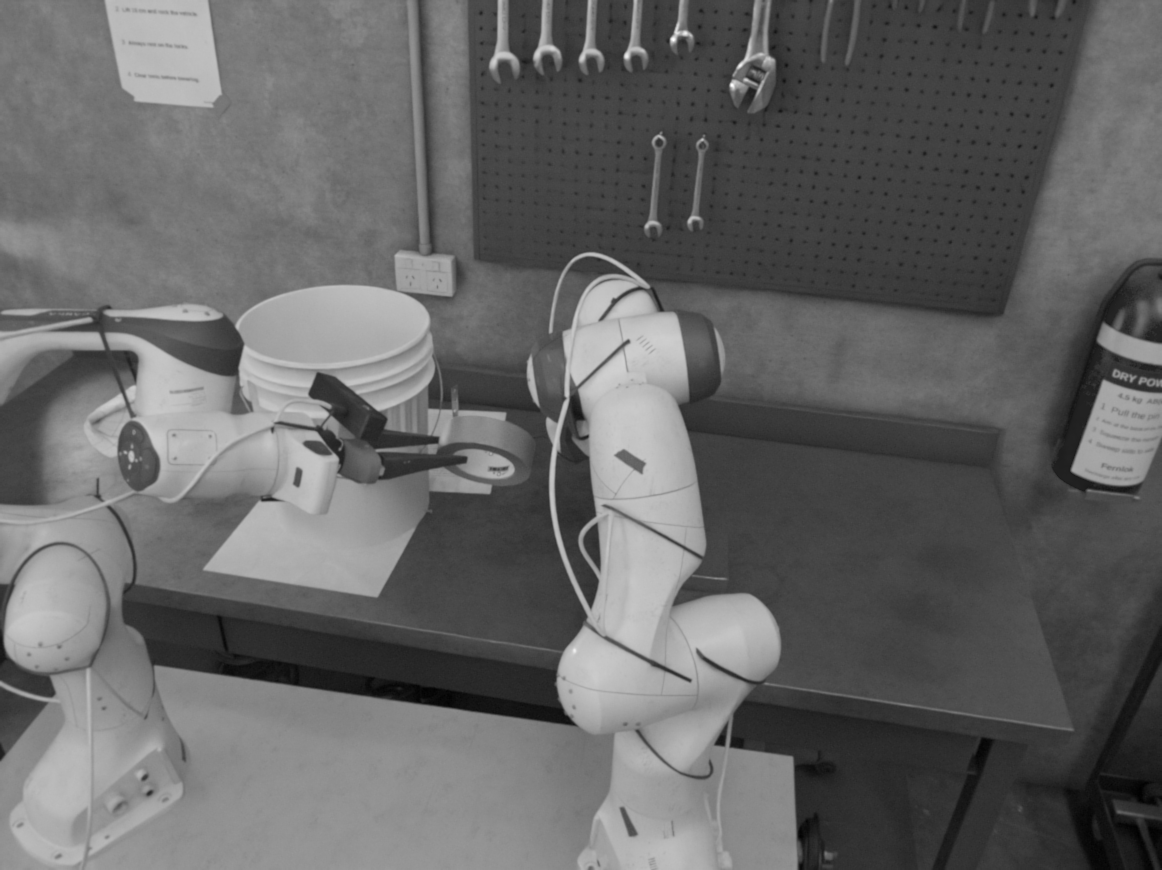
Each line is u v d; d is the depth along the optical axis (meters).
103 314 0.949
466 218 1.848
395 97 1.752
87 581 1.044
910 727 1.420
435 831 1.219
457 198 1.831
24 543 1.079
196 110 1.835
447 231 1.869
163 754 1.216
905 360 1.833
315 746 1.327
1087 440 1.687
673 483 0.956
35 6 1.786
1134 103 1.534
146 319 0.951
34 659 0.999
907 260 1.714
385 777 1.287
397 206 1.861
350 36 1.710
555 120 1.701
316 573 1.539
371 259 1.930
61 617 0.999
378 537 1.600
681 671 0.973
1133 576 1.983
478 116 1.722
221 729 1.346
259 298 2.026
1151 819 2.030
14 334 0.853
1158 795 2.114
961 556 1.635
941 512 1.745
